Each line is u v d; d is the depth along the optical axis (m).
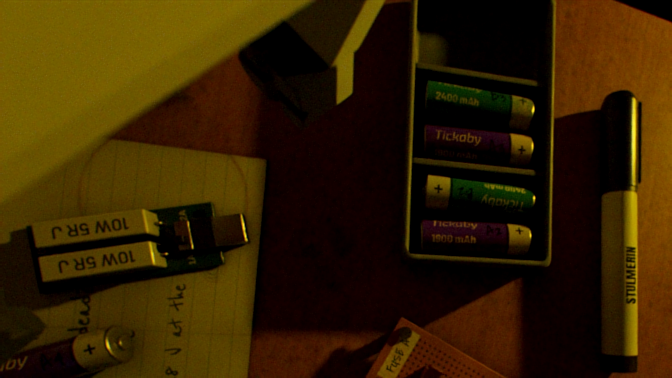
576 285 0.197
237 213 0.164
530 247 0.188
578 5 0.203
